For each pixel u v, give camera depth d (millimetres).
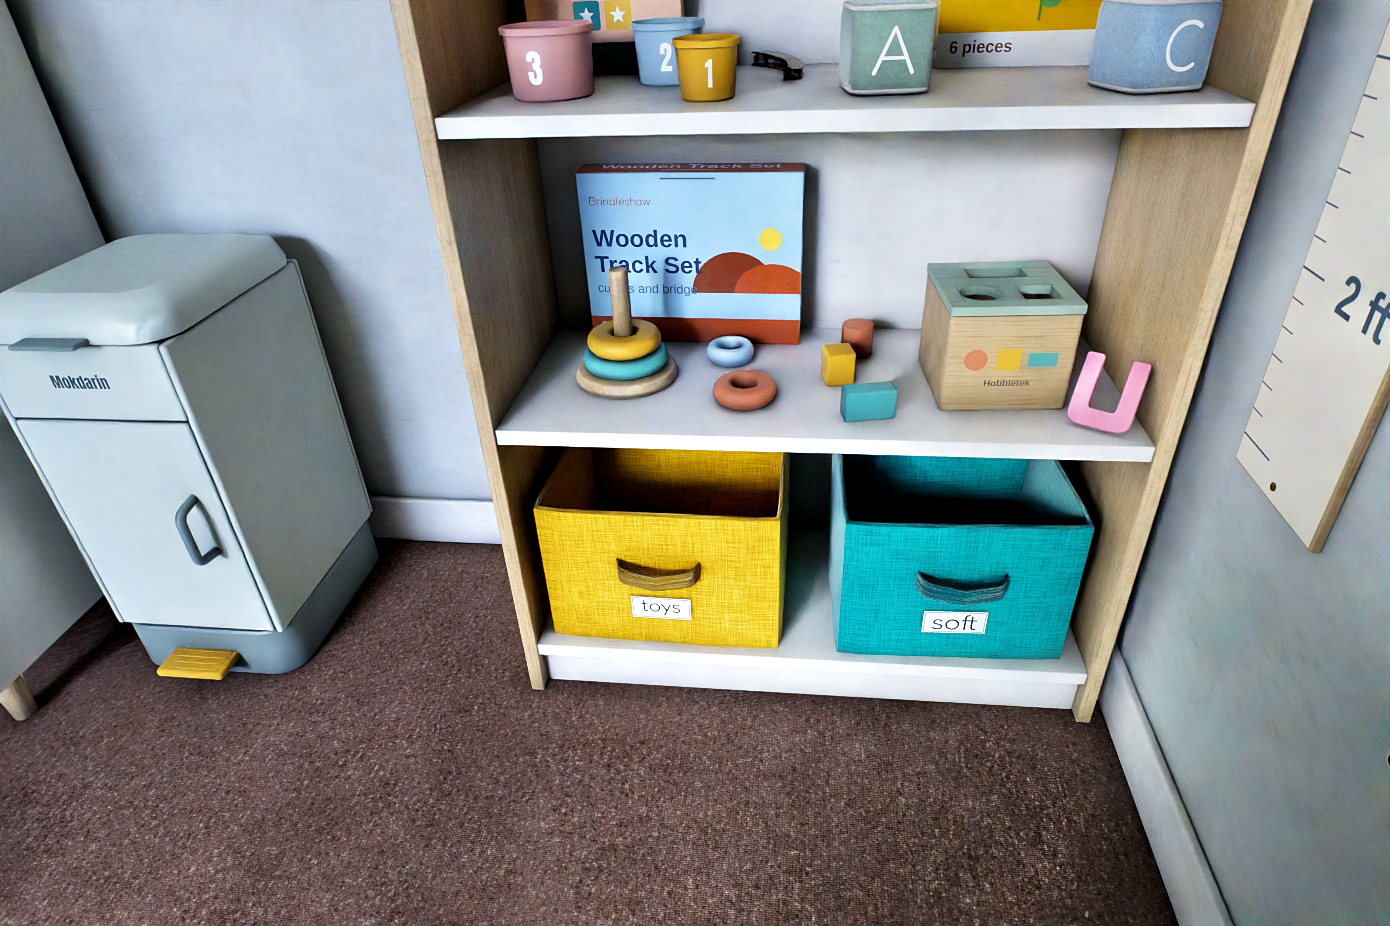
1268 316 723
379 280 1176
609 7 891
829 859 905
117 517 1039
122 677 1174
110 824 974
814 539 1250
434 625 1241
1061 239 1017
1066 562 949
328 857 929
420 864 918
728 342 1045
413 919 866
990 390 895
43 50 1055
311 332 1167
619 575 1006
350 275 1177
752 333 1070
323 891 895
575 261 1103
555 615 1086
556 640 1091
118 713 1118
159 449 972
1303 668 658
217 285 978
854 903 863
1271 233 722
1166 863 860
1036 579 965
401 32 702
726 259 1022
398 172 1090
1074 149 961
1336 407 613
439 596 1296
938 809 951
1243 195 695
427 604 1281
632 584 1003
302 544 1160
